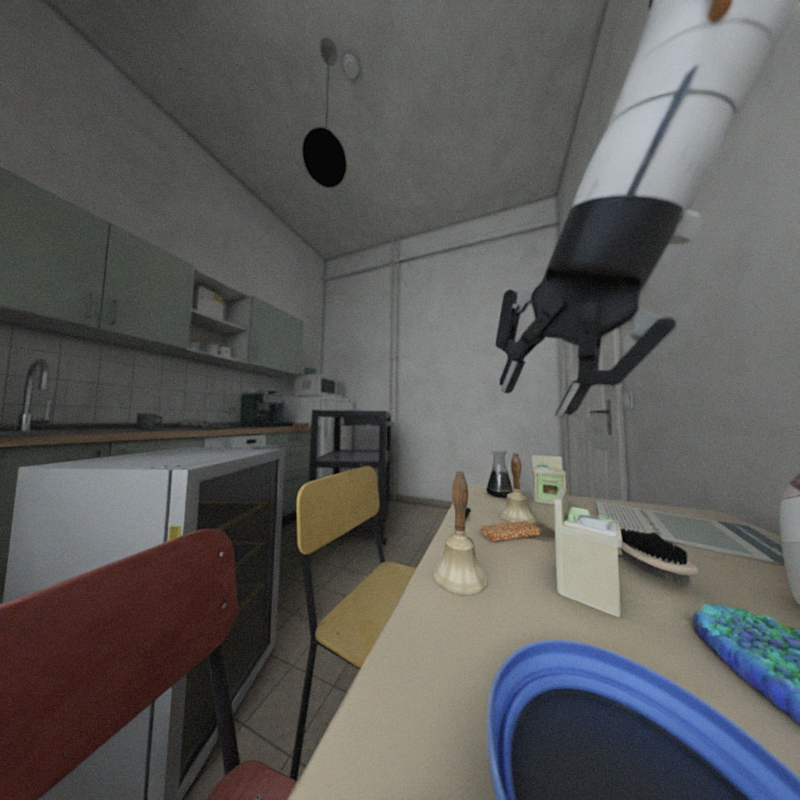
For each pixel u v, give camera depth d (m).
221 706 0.378
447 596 0.329
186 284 1.690
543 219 2.544
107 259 1.348
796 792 0.141
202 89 1.730
